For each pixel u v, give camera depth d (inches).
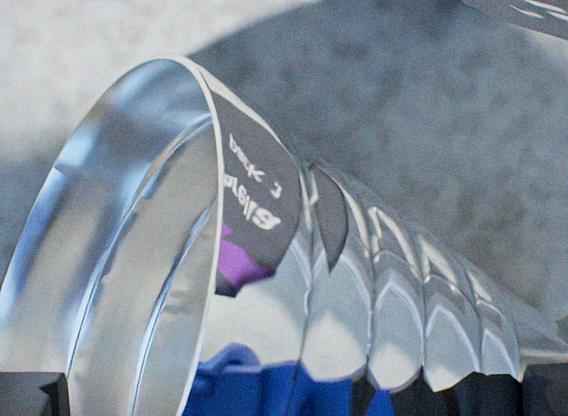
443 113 7.31
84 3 6.59
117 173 6.67
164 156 6.56
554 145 7.56
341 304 5.10
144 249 6.88
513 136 7.47
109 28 6.66
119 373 6.92
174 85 6.06
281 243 4.94
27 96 6.63
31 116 6.66
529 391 5.64
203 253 6.89
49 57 6.61
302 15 6.93
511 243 7.64
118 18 6.66
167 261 6.91
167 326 6.98
